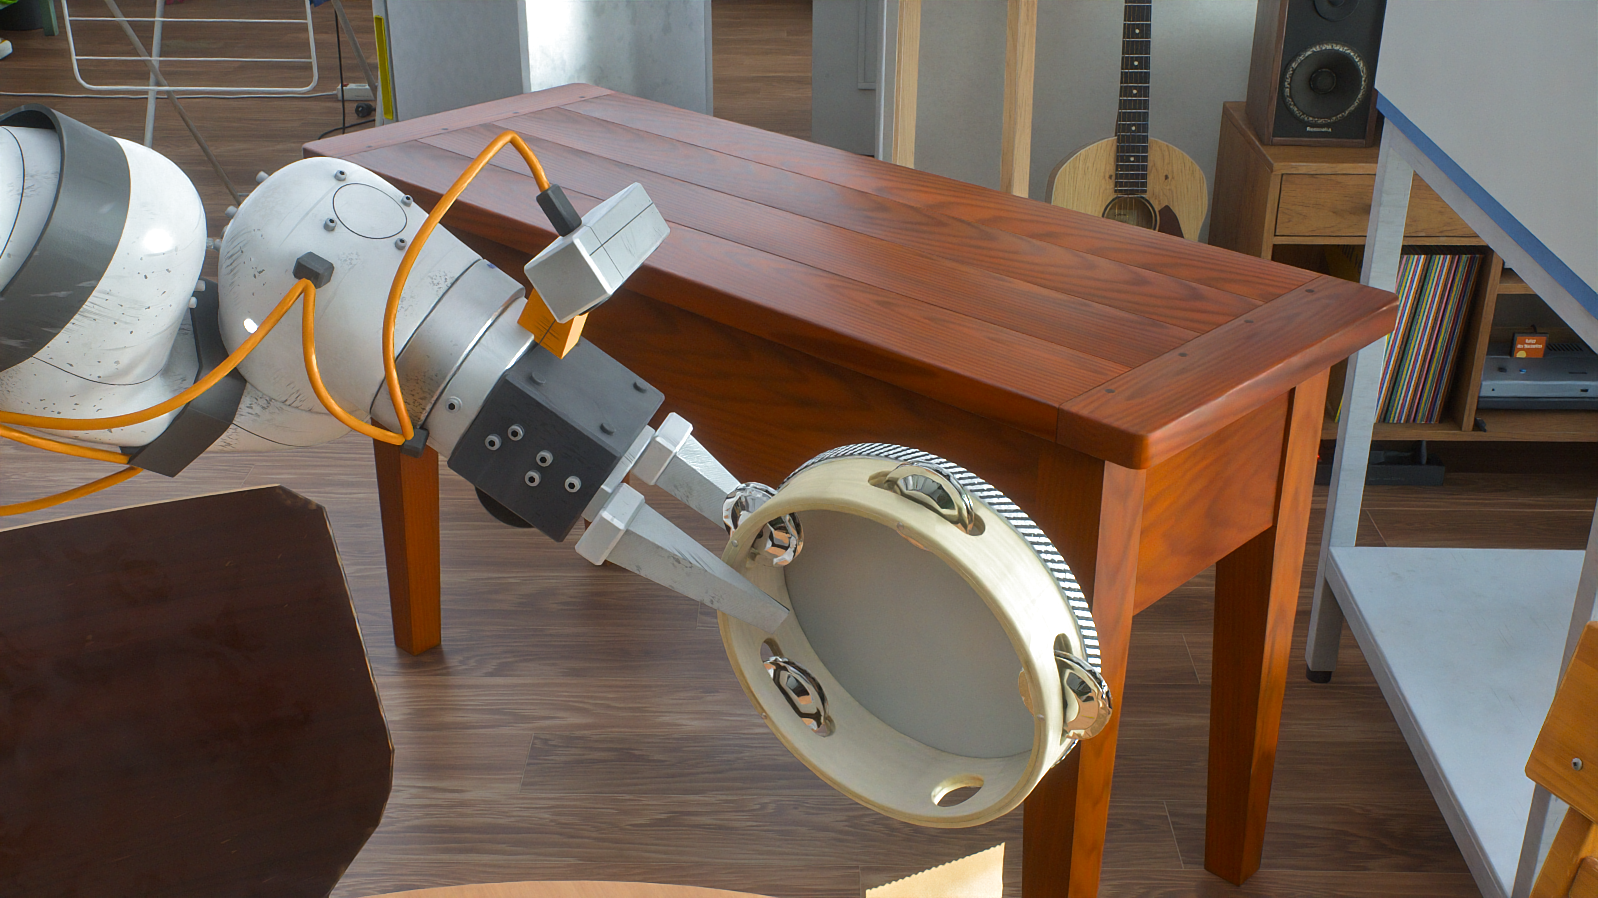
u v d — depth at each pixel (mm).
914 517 645
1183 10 3339
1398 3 2249
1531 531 3122
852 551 724
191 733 1397
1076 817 1868
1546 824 1797
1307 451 2016
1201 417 1677
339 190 690
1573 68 1712
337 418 673
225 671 1393
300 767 1435
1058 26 3354
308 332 664
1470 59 1990
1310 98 3028
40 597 1327
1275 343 1808
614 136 2492
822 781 2453
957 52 3377
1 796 1346
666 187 2278
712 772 2471
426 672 2698
